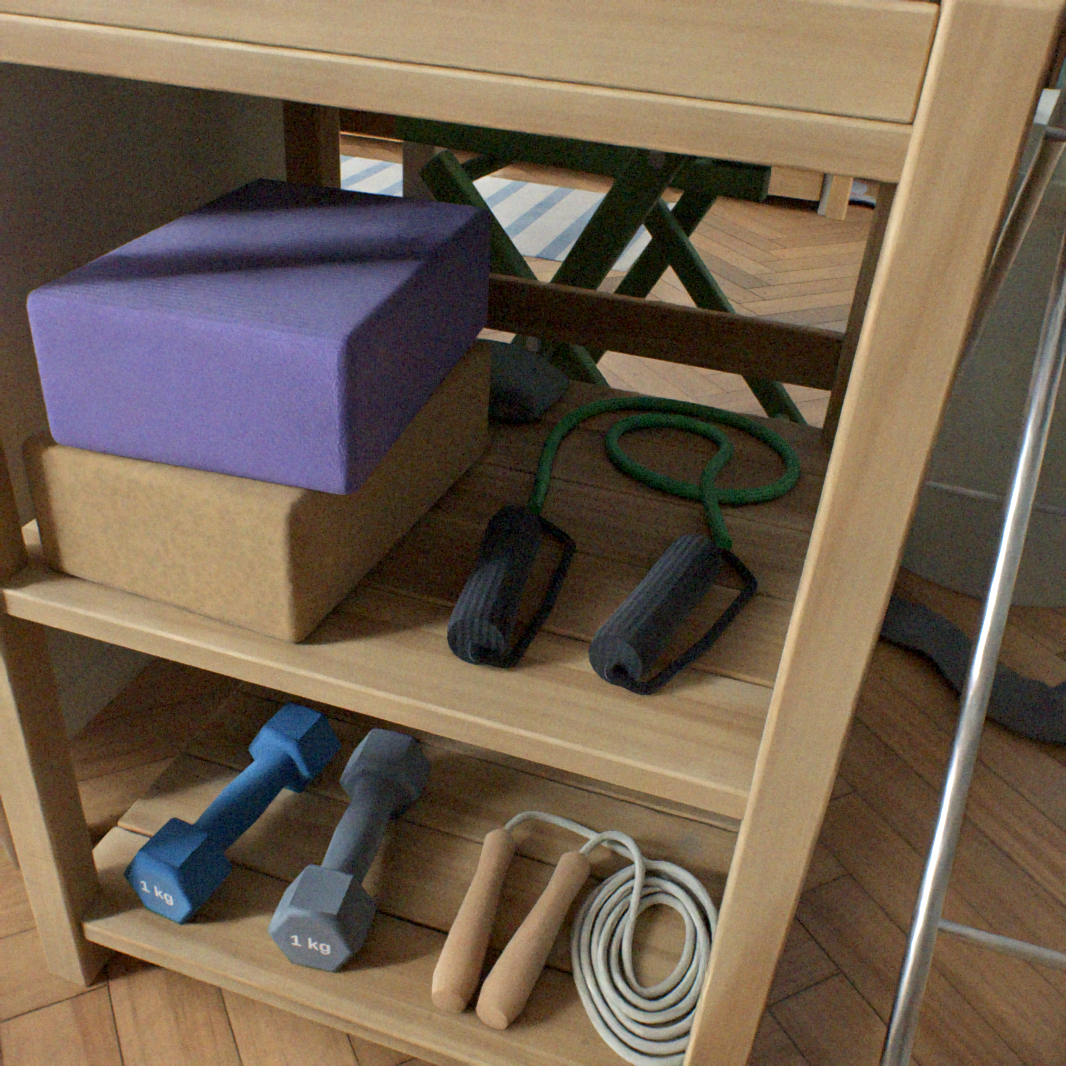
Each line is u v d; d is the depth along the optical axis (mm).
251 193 598
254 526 461
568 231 2205
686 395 1534
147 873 632
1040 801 874
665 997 623
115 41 356
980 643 587
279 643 493
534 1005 619
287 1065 640
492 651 481
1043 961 569
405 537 579
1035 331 985
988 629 586
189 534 478
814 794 413
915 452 334
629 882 685
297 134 726
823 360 705
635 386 1550
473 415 627
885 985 715
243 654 485
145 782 827
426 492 587
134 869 637
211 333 434
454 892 684
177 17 346
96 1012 661
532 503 600
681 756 446
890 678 1001
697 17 298
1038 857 822
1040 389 590
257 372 437
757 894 449
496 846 689
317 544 478
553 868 706
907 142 296
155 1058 638
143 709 897
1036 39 271
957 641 1035
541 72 319
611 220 804
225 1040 650
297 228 547
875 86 293
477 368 615
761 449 701
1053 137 619
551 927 641
